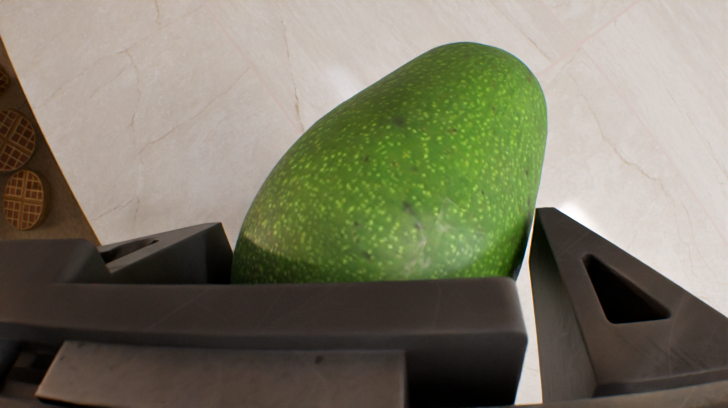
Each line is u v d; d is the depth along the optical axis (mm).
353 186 86
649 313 76
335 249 84
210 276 99
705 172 311
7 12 380
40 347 57
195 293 50
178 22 358
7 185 1161
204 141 348
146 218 349
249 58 349
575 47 326
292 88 344
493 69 103
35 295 52
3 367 51
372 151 89
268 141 343
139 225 349
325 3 346
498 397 50
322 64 343
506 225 93
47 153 1195
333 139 94
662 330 68
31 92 369
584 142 322
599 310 73
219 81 350
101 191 355
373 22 342
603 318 72
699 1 319
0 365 50
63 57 368
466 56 106
